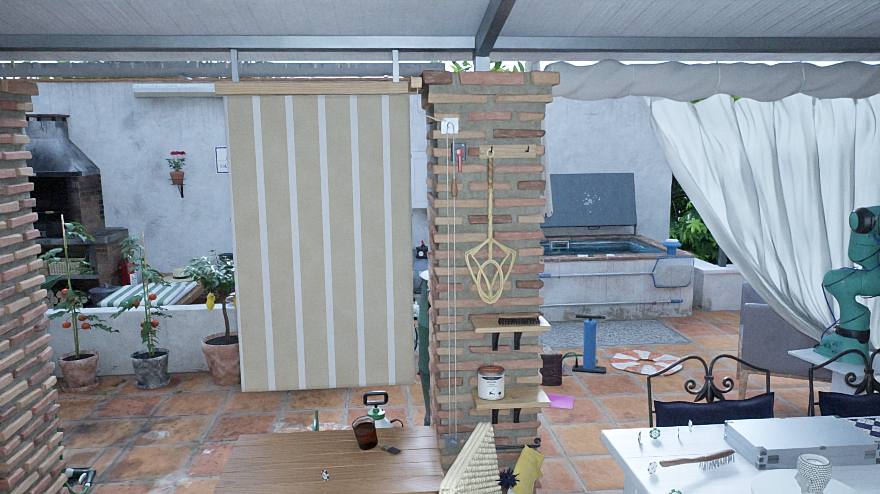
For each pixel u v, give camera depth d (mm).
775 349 4100
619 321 6401
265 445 2544
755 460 1987
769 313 4084
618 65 2830
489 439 1860
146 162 7274
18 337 2687
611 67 2816
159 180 7318
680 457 2056
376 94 2741
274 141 2718
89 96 7109
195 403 4509
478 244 2641
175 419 4253
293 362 2878
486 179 2601
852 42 2862
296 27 2562
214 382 4858
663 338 5845
